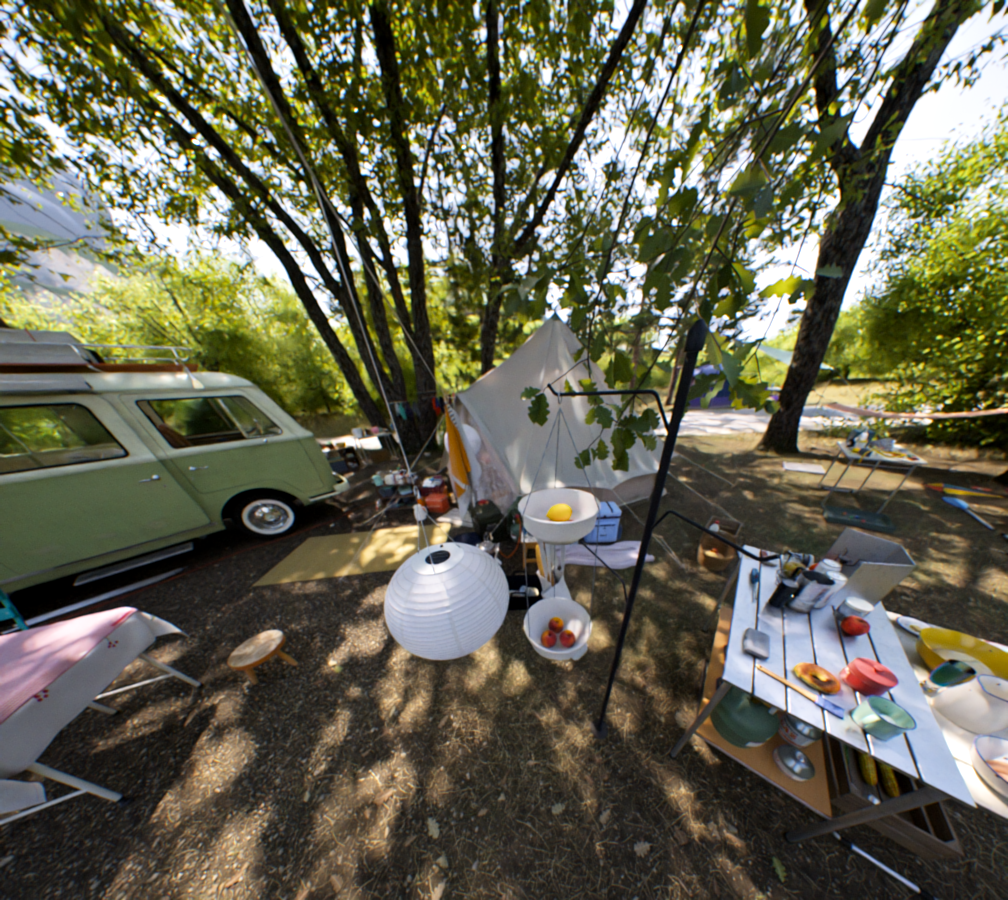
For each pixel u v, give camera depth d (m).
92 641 1.207
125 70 2.351
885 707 0.706
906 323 5.871
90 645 1.194
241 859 1.062
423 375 6.470
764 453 5.738
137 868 1.051
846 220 3.932
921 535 2.773
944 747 0.666
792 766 0.945
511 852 1.041
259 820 1.157
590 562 2.599
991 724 0.733
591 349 0.893
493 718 1.461
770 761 1.007
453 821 1.121
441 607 0.655
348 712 1.525
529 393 0.909
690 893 0.936
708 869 0.981
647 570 2.500
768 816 1.087
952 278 4.937
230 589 2.570
